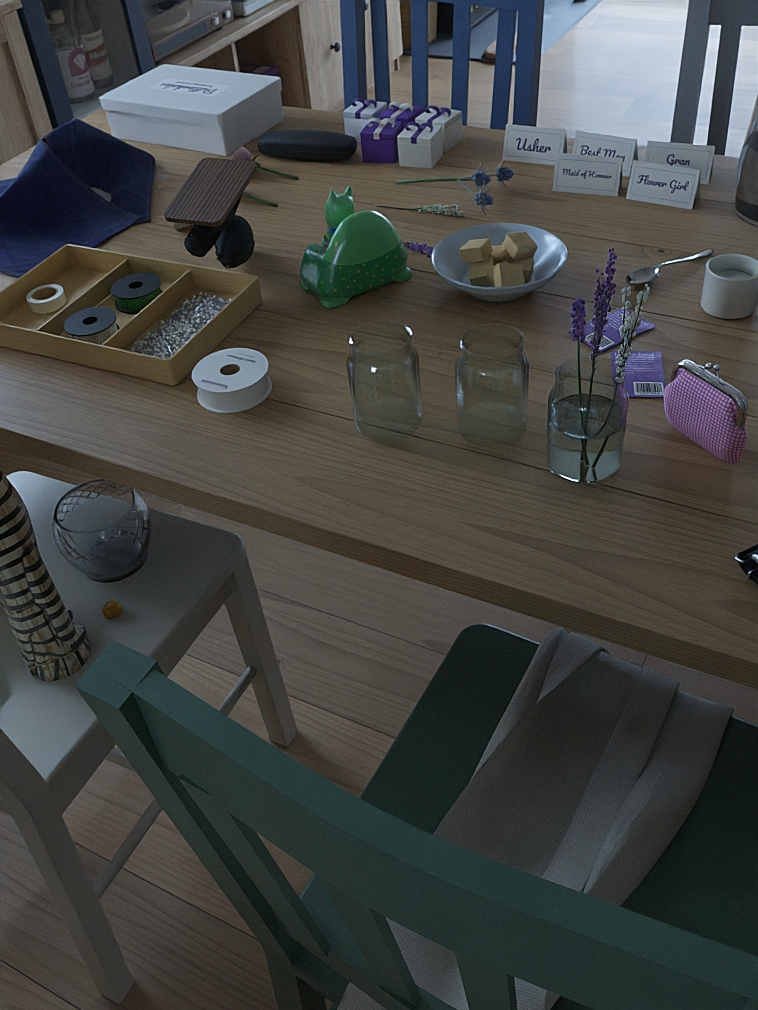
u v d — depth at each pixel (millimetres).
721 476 863
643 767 971
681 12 4247
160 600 1215
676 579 776
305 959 866
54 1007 1291
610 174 1285
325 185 1399
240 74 1594
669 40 3978
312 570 1866
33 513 1363
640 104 3479
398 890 467
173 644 1212
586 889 855
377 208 1327
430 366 1031
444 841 447
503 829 929
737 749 986
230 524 1985
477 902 433
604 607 761
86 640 1158
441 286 1154
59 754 1055
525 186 1339
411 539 837
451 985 818
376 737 1570
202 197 1124
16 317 1184
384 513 865
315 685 1660
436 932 478
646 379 975
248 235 1188
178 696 523
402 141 1398
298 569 1871
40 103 2376
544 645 1063
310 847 499
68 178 1362
